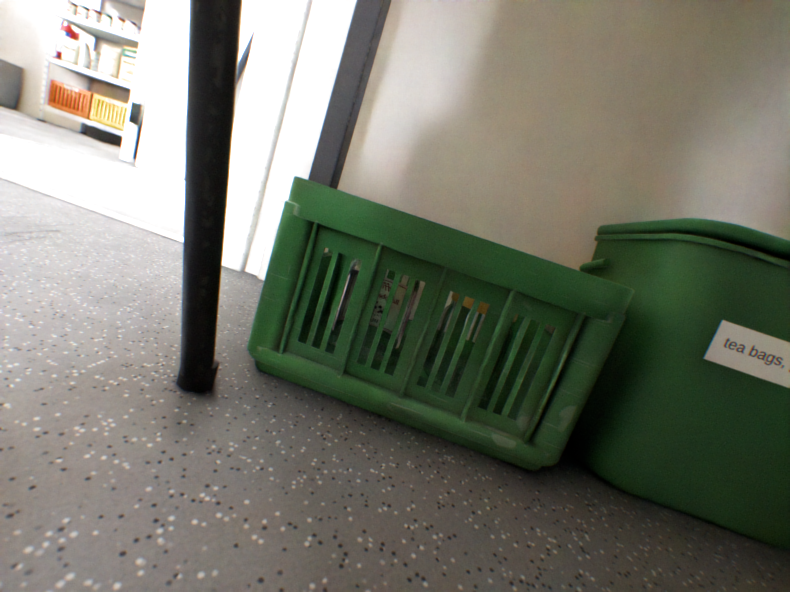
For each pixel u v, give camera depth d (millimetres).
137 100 1733
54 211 527
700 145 455
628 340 283
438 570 164
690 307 249
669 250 264
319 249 258
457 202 500
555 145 475
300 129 509
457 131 486
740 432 259
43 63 3404
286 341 268
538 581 176
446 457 251
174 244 569
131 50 2922
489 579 168
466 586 161
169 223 712
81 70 2944
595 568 196
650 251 288
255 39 482
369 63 414
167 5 1648
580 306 237
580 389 246
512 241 500
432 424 262
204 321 208
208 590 127
